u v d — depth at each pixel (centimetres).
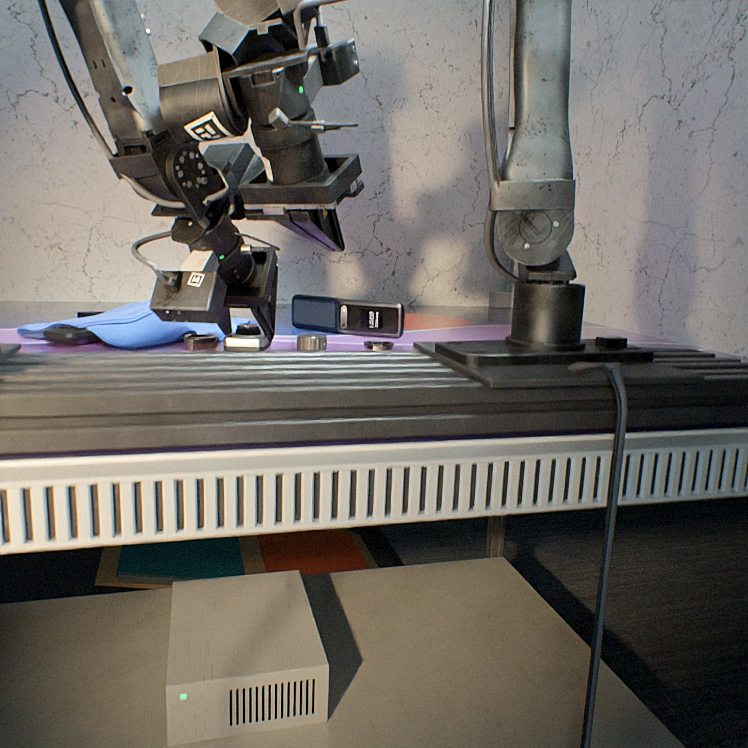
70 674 118.4
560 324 56.5
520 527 242.7
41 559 204.2
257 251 75.4
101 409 43.6
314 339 85.0
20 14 123.8
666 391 54.8
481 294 158.5
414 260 152.6
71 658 122.8
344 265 148.7
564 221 55.0
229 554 189.2
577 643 133.3
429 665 124.6
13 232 130.7
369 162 145.6
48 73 126.8
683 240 106.5
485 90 52.9
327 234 69.8
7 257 131.3
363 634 133.7
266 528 43.6
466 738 106.6
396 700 114.8
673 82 108.1
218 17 57.0
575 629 179.0
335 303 102.3
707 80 100.9
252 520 43.4
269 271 79.3
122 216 135.1
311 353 61.1
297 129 59.2
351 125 58.4
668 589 202.0
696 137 103.3
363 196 146.8
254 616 119.9
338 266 148.4
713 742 139.5
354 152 144.4
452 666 124.6
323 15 137.3
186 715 102.3
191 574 173.2
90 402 43.4
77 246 134.1
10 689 114.0
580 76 134.0
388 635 133.6
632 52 118.0
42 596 183.7
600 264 128.4
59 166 130.4
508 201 54.7
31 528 40.2
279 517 44.2
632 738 107.9
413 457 46.2
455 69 146.4
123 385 46.0
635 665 164.4
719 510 265.6
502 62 148.7
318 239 69.6
